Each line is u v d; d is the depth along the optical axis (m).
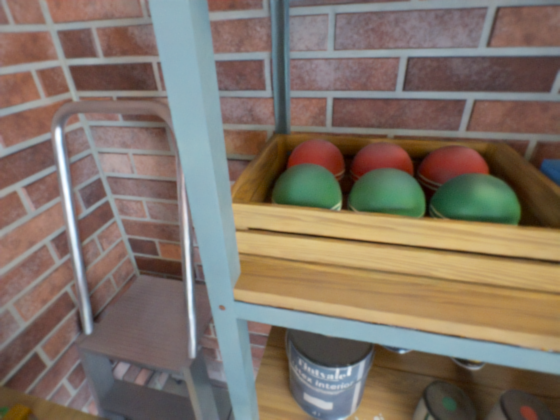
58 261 0.764
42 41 0.665
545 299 0.350
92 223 0.852
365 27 0.543
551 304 0.344
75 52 0.700
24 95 0.641
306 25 0.563
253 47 0.604
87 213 0.840
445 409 0.528
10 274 0.644
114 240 0.942
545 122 0.549
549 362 0.321
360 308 0.353
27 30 0.639
